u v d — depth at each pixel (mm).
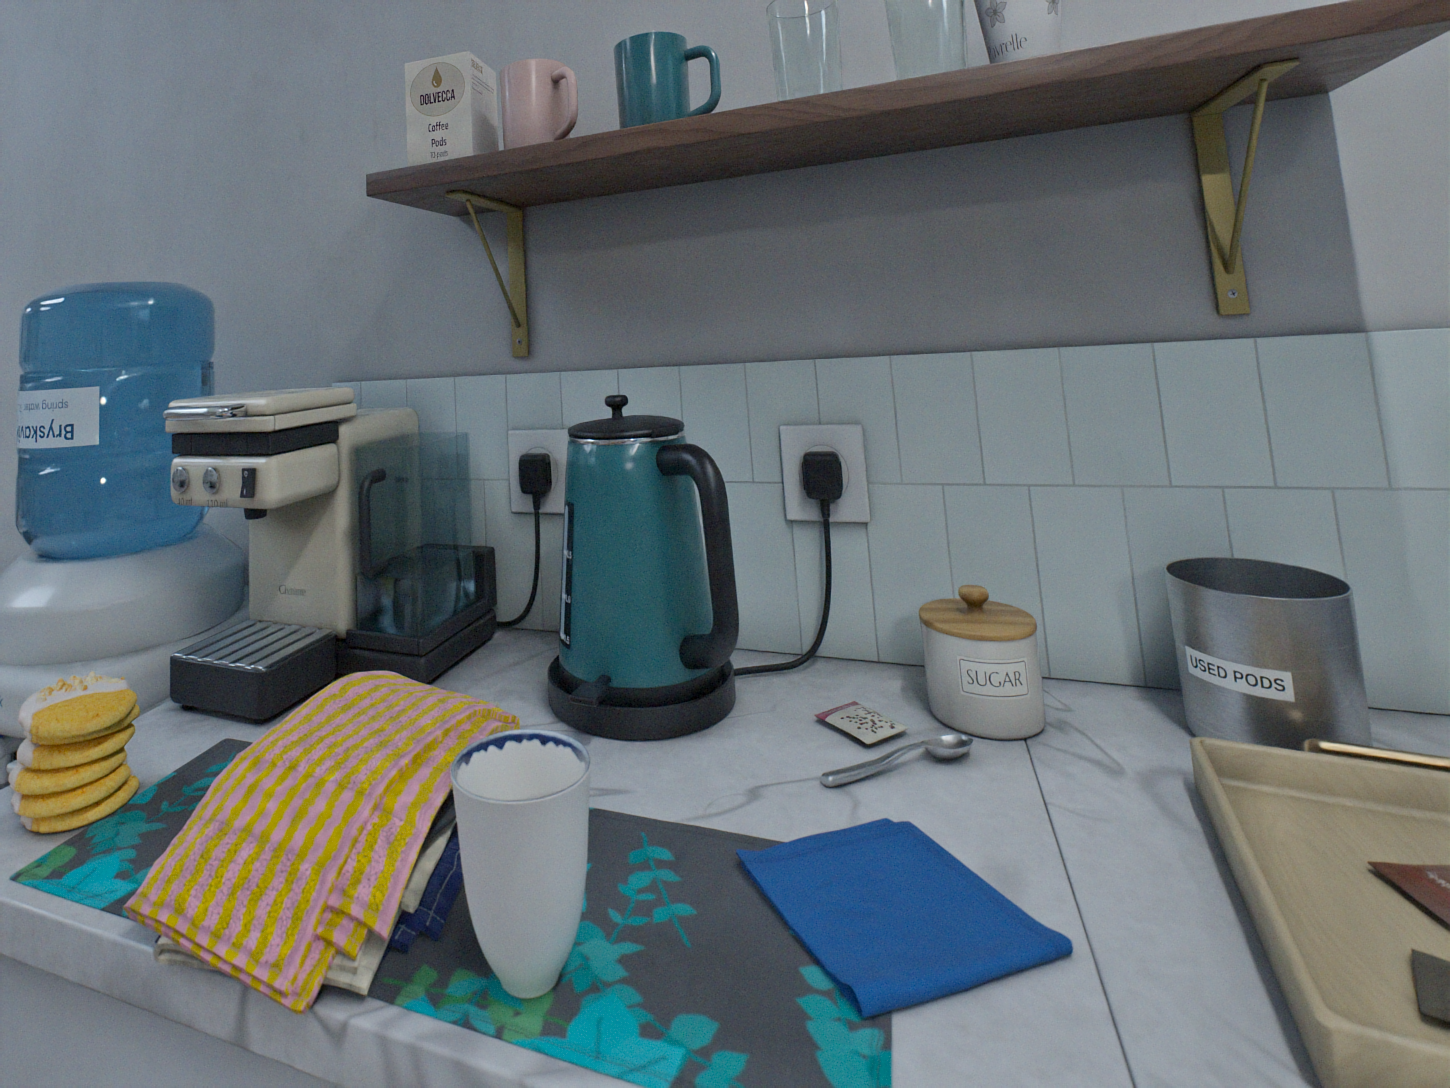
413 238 1094
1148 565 727
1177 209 747
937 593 794
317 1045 426
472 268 1052
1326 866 471
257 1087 457
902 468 815
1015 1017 394
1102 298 766
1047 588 757
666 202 951
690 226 937
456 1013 417
